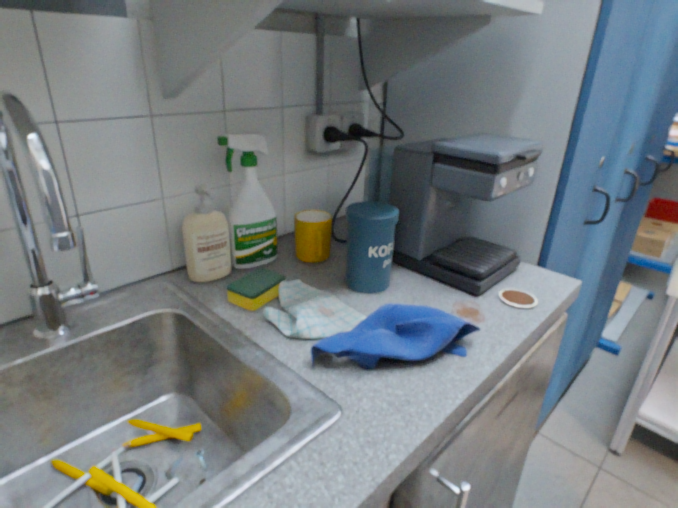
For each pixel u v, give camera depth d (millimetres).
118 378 726
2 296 681
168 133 790
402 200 877
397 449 497
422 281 876
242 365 634
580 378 2008
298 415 536
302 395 568
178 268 898
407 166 846
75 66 657
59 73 645
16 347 640
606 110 962
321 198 1132
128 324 715
